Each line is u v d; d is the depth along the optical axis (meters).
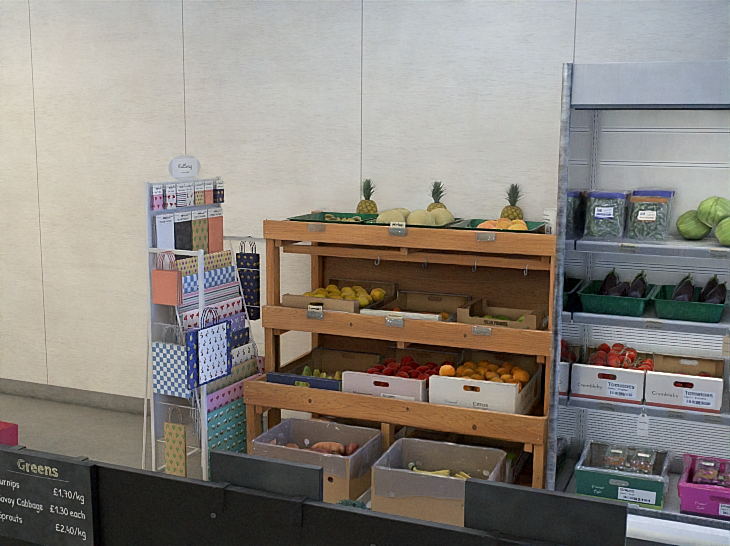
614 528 1.243
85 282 5.882
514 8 4.584
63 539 1.587
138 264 5.701
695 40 4.283
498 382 4.050
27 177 5.941
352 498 3.902
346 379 4.303
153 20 5.404
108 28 5.534
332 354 4.981
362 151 5.012
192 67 5.348
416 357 4.792
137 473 1.524
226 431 4.554
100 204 5.747
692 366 4.079
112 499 1.552
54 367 6.086
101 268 5.816
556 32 4.522
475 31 4.676
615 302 3.792
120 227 5.713
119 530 1.556
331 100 5.039
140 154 5.576
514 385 4.004
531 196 4.688
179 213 4.492
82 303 5.916
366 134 4.988
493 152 4.731
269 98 5.184
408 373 4.481
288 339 5.363
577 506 1.259
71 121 5.741
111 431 5.527
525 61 4.601
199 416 4.413
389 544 1.359
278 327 4.588
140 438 5.407
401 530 1.347
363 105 4.970
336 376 4.684
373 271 5.039
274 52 5.130
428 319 4.309
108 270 5.797
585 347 4.260
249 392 4.479
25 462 1.594
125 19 5.478
